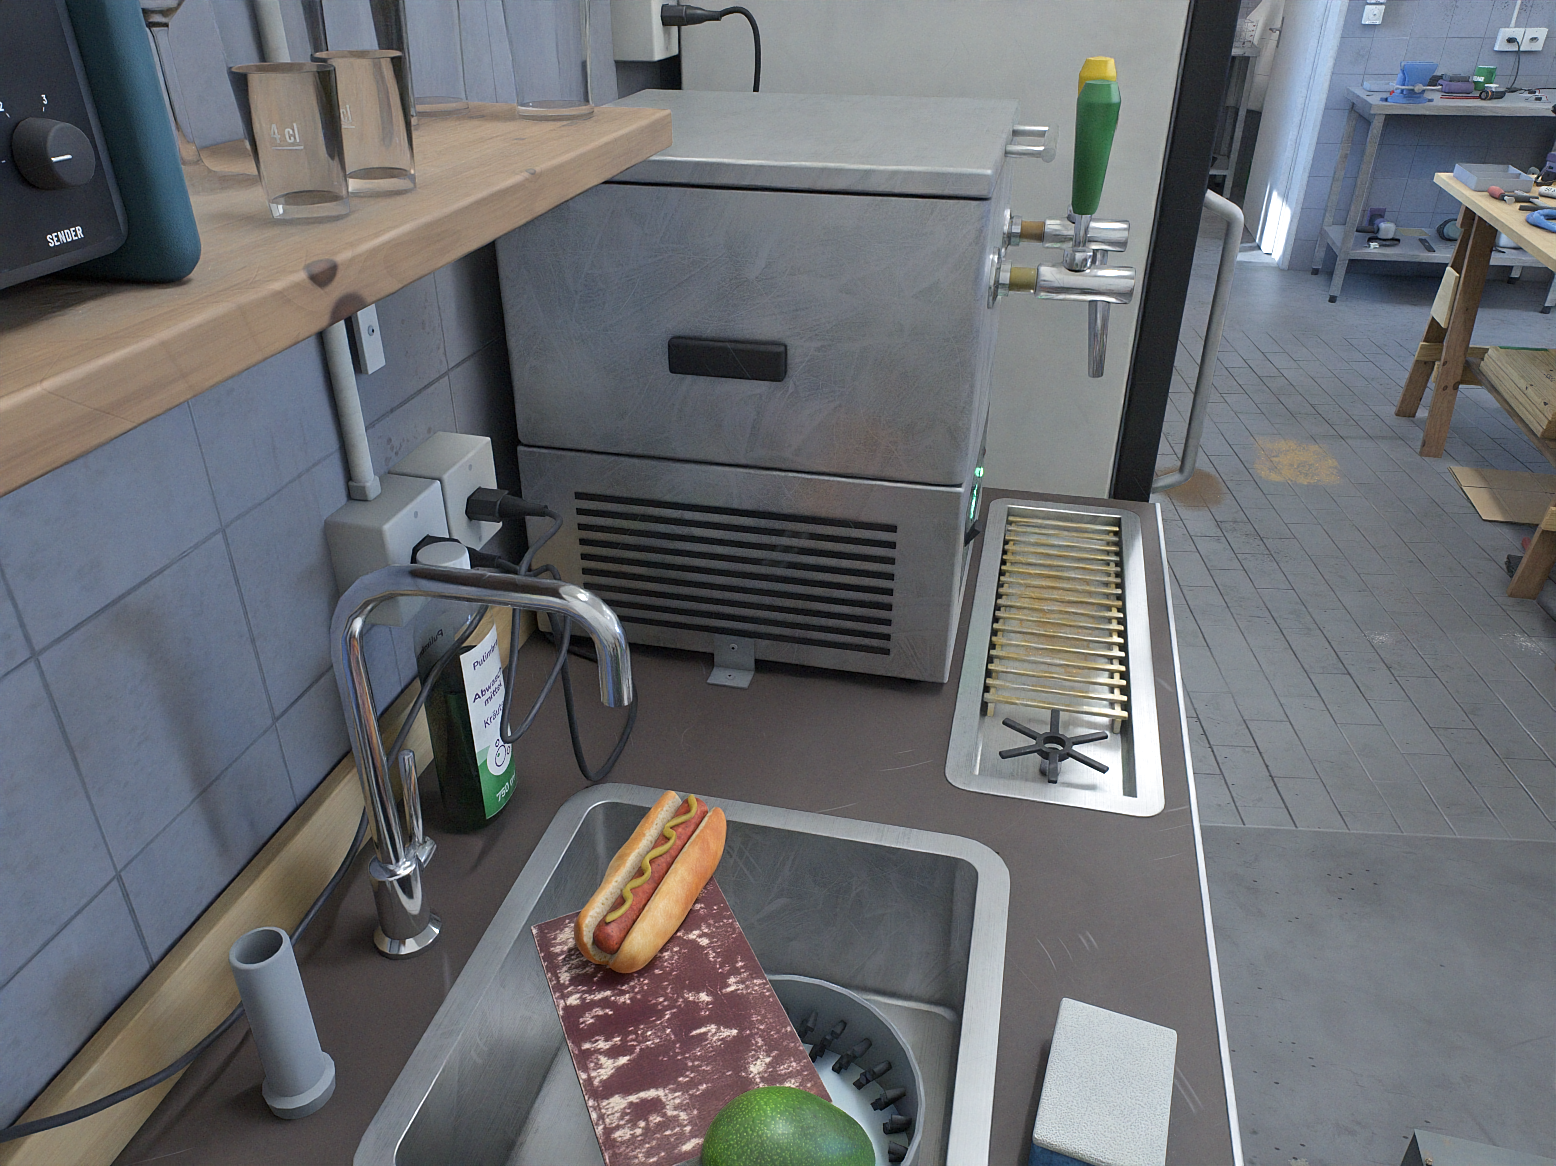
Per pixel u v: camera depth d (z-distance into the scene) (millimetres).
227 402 725
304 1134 693
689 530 1055
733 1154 605
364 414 873
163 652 695
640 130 761
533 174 615
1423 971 1968
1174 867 885
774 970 1004
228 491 735
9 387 326
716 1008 739
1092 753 1052
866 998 985
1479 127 5428
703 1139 660
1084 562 1368
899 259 891
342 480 855
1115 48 1233
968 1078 722
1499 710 2615
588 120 768
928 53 1277
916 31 1269
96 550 636
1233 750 2488
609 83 1265
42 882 628
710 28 1317
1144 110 1255
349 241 476
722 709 1063
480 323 1036
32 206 362
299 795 848
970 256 878
